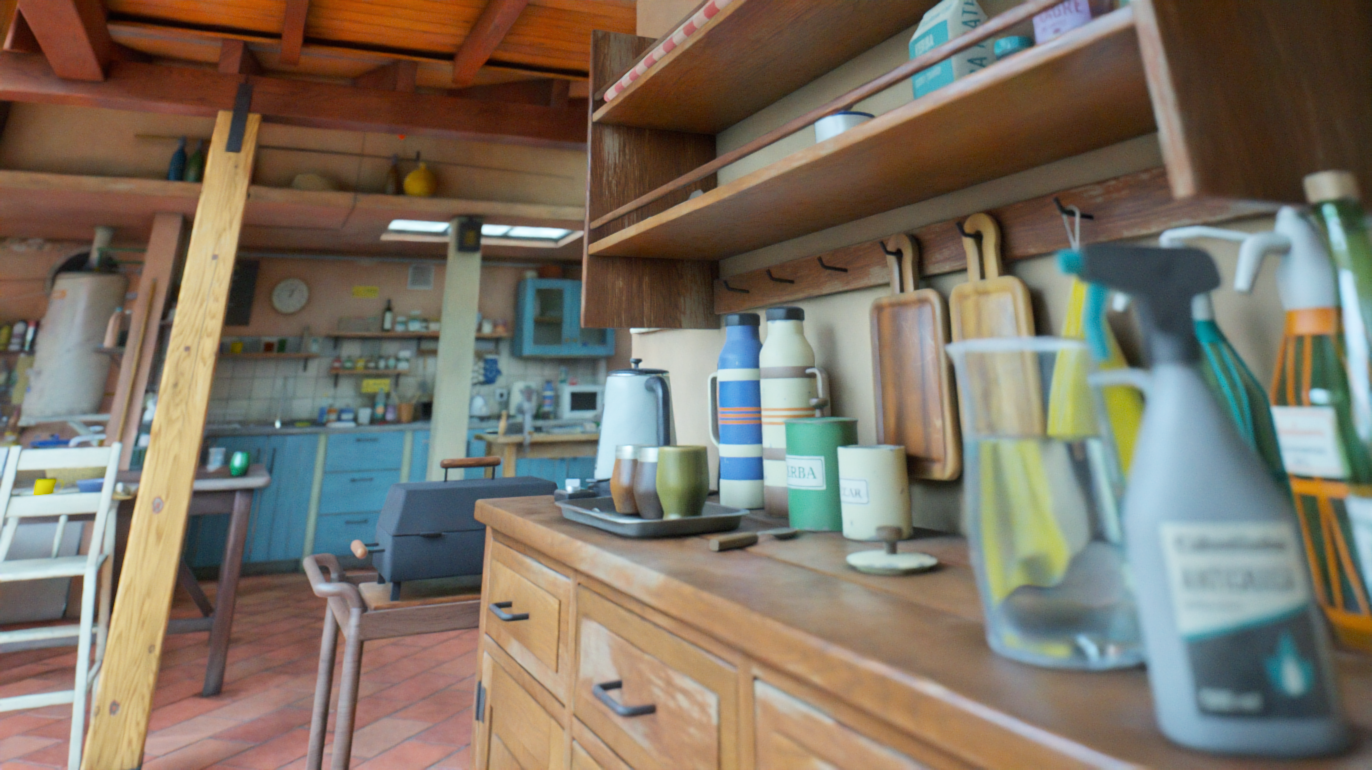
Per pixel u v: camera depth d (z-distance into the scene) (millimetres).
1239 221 924
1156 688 496
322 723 1810
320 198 5796
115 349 5540
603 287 1836
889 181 1245
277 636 4534
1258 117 705
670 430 1682
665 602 938
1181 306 559
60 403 5792
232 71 3503
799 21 1444
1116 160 1072
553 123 3959
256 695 3626
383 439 6681
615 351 8190
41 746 3129
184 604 5296
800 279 1625
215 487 3842
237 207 3336
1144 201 1008
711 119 1952
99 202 5611
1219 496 504
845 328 1509
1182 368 544
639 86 1736
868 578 919
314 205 5803
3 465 4090
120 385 5480
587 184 1909
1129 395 943
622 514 1435
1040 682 585
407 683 3743
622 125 1987
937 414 1208
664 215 1520
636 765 981
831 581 908
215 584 5864
